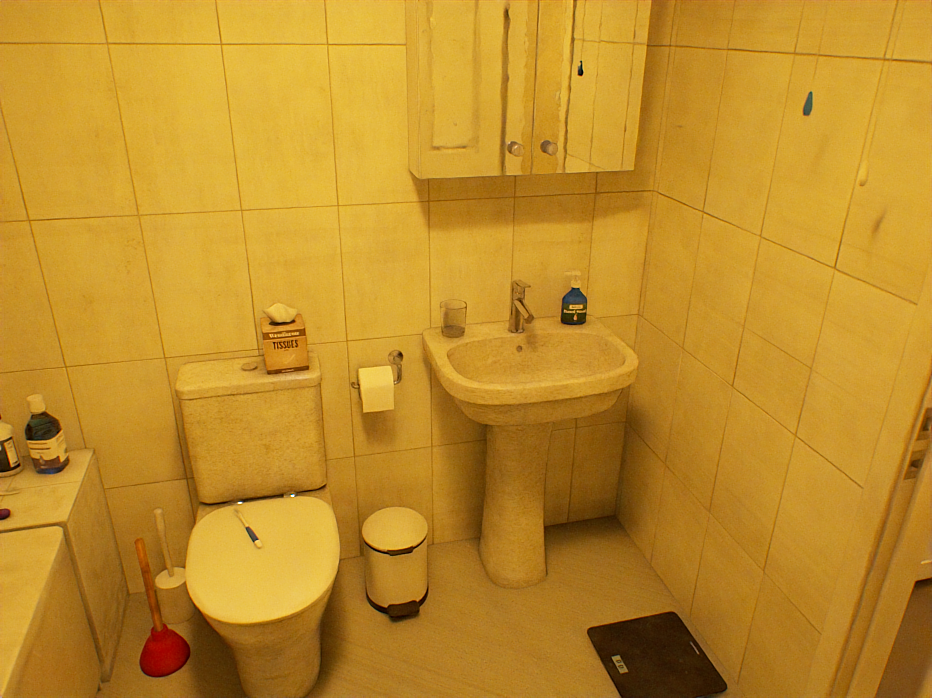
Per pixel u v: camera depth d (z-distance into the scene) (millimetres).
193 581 1716
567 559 2478
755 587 1885
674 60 2009
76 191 1792
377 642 2139
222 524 1905
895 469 1384
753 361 1799
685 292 2072
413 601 2231
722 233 1872
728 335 1890
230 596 1669
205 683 2000
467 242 2109
